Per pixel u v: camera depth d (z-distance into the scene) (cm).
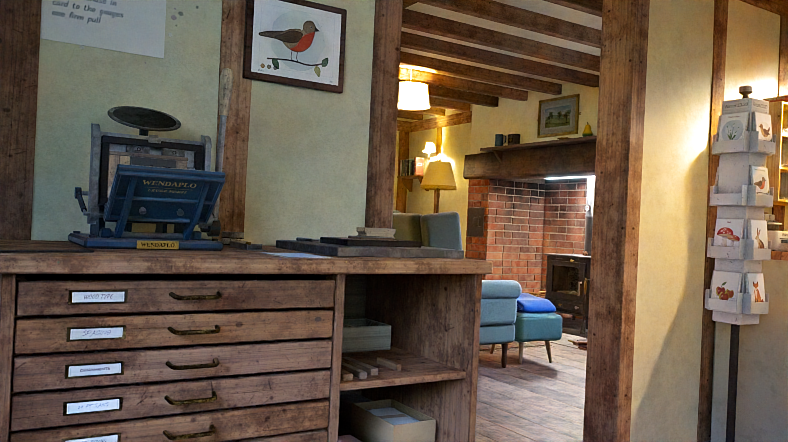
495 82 587.6
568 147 612.3
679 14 299.2
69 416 121.5
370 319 213.1
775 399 287.8
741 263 264.6
